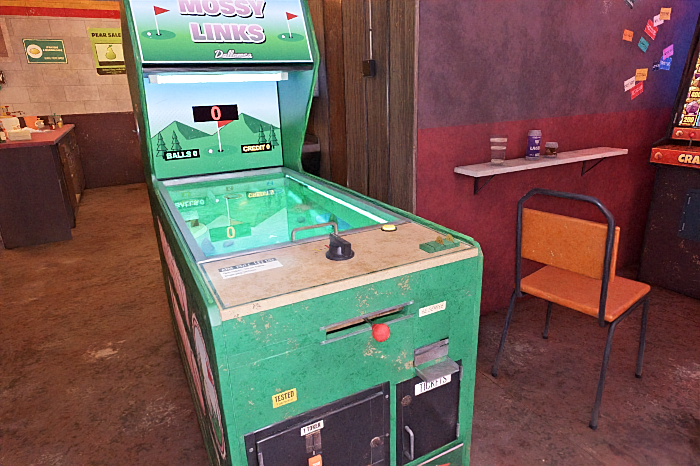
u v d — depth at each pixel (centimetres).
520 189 243.9
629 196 294.9
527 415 179.0
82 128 614.5
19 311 279.6
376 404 100.2
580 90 245.1
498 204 239.0
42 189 394.7
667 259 274.5
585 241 159.8
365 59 228.2
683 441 163.8
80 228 449.3
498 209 240.0
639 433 168.1
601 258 157.4
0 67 556.7
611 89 257.2
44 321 266.2
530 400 187.3
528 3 211.9
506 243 250.4
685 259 265.4
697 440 164.0
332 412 95.0
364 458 103.0
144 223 459.3
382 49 211.5
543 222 170.2
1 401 197.4
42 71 577.3
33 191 392.0
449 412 115.2
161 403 192.8
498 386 196.6
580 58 238.4
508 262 255.5
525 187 245.3
